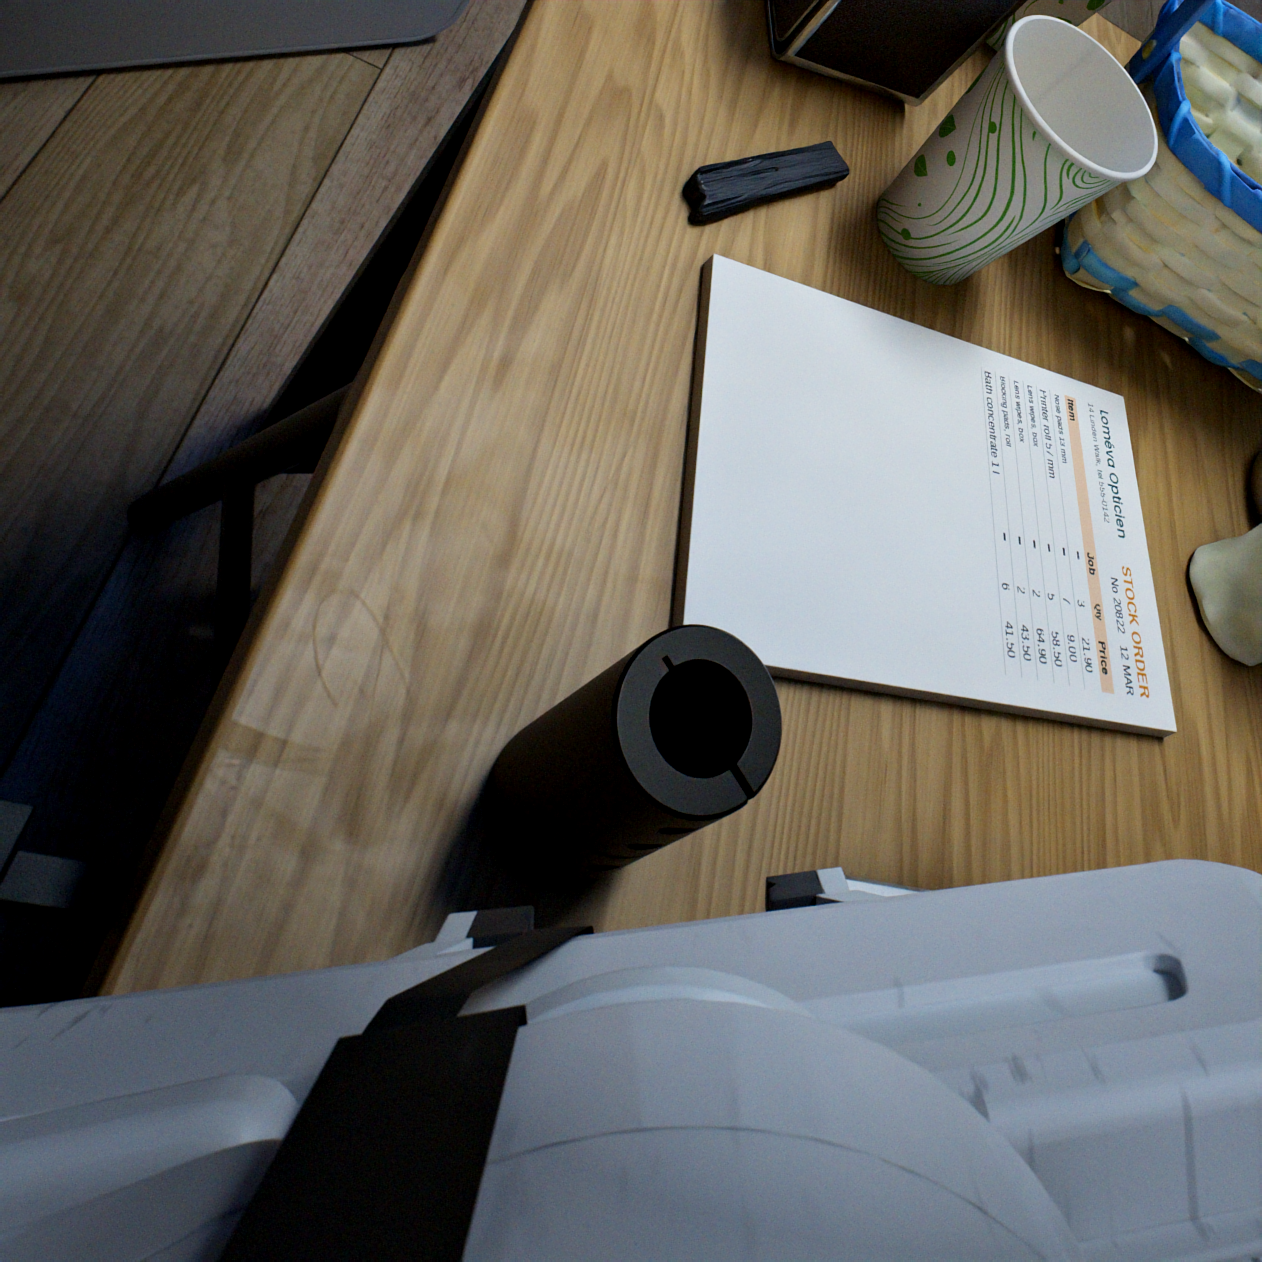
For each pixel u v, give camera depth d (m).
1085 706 0.461
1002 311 0.568
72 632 0.901
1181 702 0.505
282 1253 0.072
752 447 0.430
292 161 1.206
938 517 0.466
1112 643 0.487
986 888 0.202
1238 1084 0.143
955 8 0.545
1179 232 0.558
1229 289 0.577
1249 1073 0.144
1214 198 0.538
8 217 1.023
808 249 0.511
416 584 0.345
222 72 1.210
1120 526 0.527
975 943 0.181
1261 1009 0.156
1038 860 0.422
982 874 0.406
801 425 0.449
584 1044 0.098
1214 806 0.486
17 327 0.984
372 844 0.306
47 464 0.947
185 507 0.915
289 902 0.289
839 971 0.173
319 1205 0.077
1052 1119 0.137
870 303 0.517
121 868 0.322
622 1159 0.081
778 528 0.419
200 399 1.039
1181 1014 0.156
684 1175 0.080
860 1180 0.084
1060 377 0.555
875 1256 0.076
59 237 1.039
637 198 0.469
